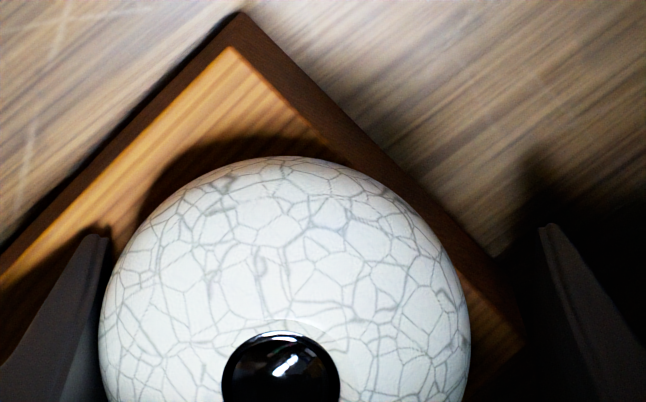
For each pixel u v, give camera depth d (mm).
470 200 219
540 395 188
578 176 218
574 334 166
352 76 215
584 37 213
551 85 215
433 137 217
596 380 158
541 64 214
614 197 219
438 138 217
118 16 213
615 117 216
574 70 214
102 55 215
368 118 216
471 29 213
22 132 218
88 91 216
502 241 221
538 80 214
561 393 174
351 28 213
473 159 218
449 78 215
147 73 215
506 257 221
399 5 212
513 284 222
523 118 216
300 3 212
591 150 217
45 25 214
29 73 215
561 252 181
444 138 217
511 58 214
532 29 213
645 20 212
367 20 213
